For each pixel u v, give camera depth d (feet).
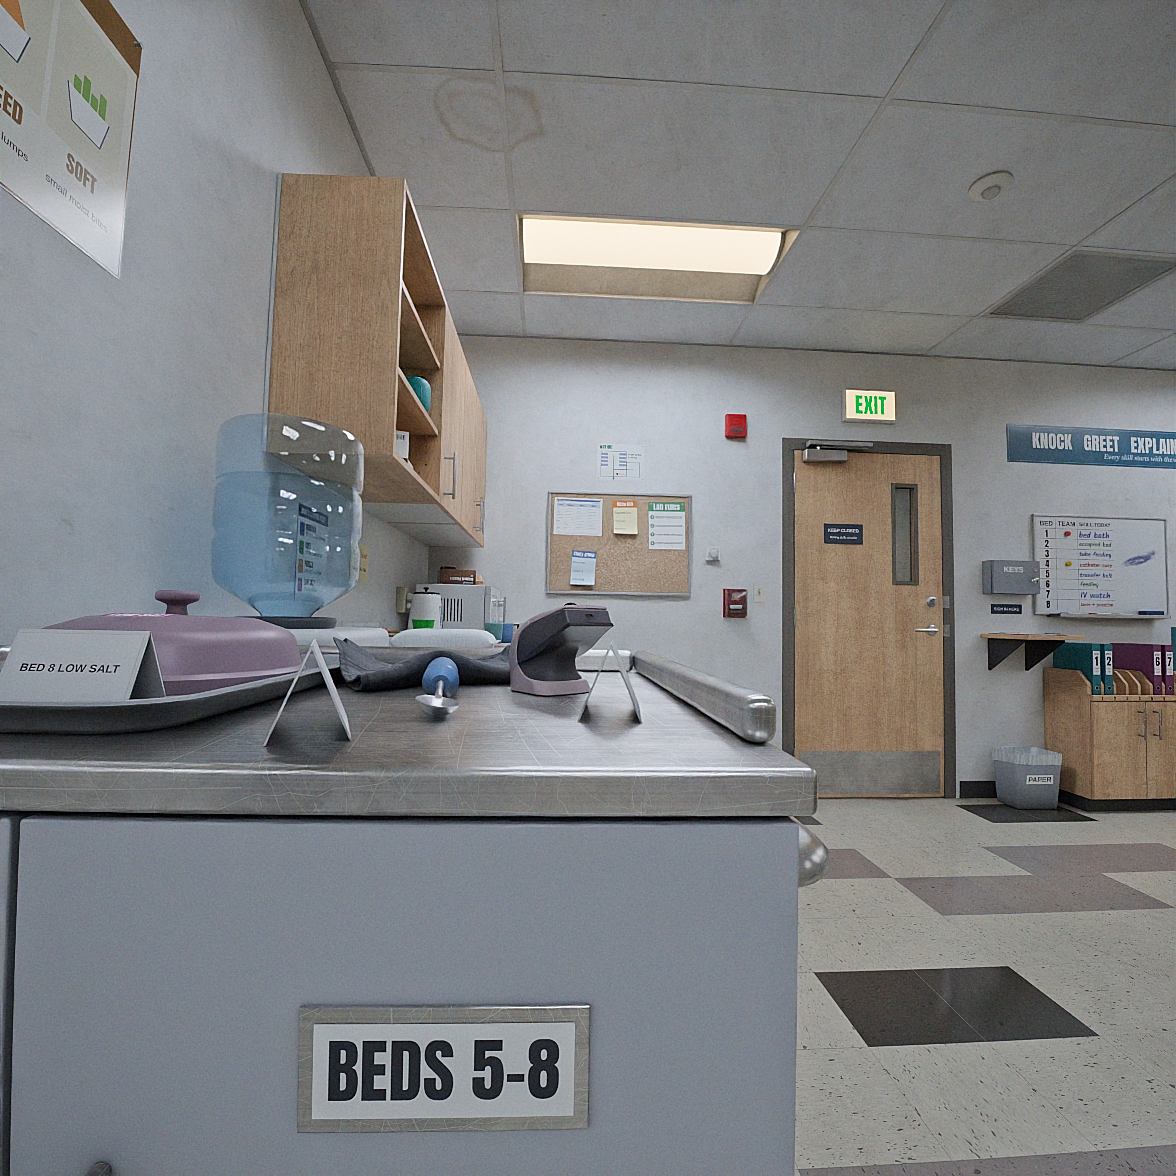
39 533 2.612
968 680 11.317
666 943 0.935
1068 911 6.709
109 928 0.893
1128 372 11.826
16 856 0.904
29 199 2.492
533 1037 0.908
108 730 1.090
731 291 9.699
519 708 1.543
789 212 7.598
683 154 6.676
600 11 5.069
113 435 3.049
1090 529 11.558
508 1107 0.901
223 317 4.038
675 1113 0.922
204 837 0.907
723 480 11.267
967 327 10.432
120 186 3.024
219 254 3.962
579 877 0.934
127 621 1.626
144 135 3.189
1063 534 11.523
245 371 4.350
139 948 0.894
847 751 11.087
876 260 8.565
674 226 8.379
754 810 0.948
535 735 1.192
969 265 8.608
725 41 5.318
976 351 11.345
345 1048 0.893
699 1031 0.931
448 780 0.925
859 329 10.624
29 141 2.476
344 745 1.065
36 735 1.079
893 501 11.377
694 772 0.948
